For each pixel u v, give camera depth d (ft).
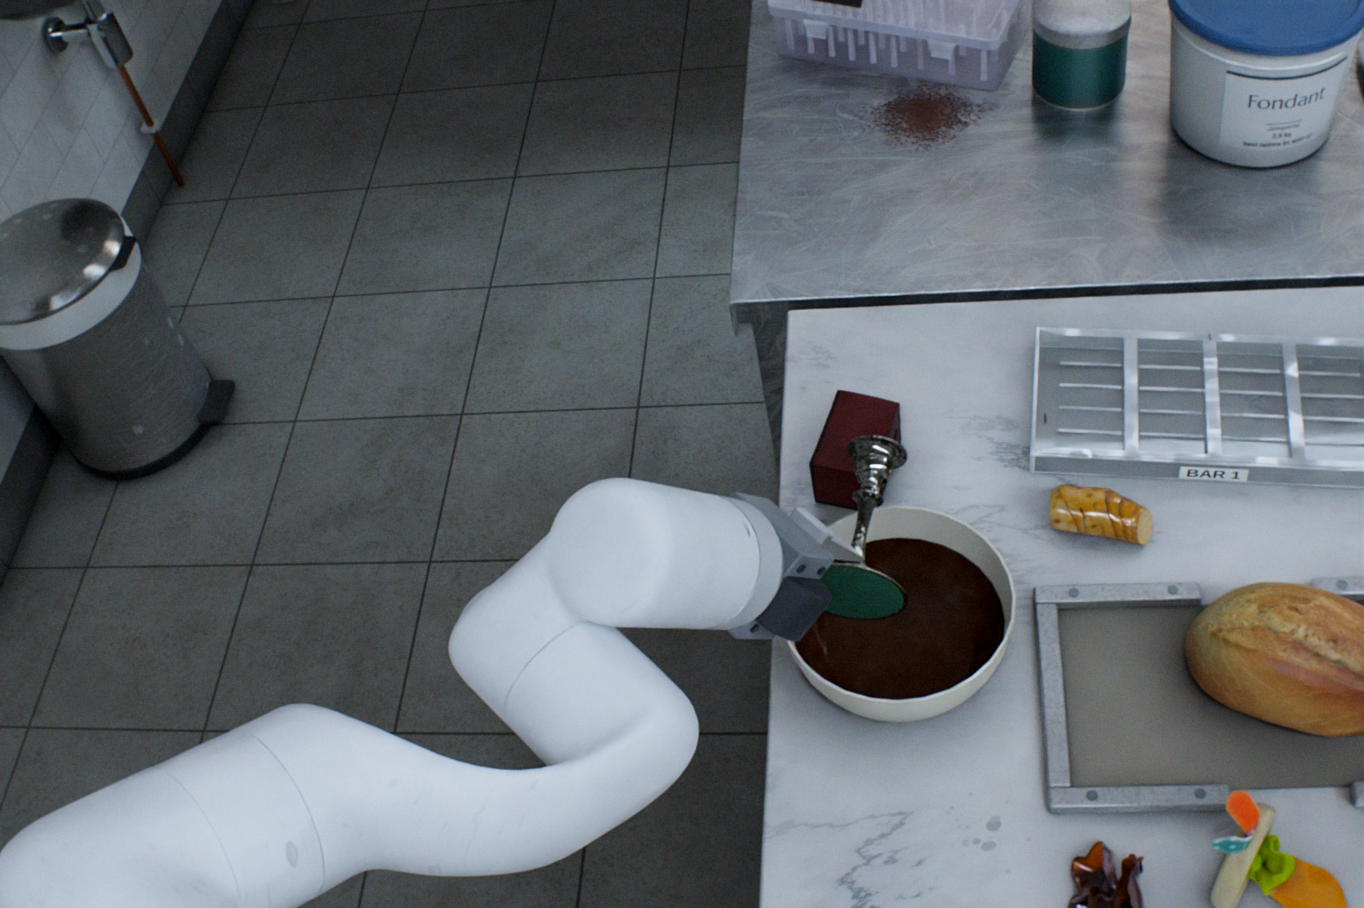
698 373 8.139
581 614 2.423
